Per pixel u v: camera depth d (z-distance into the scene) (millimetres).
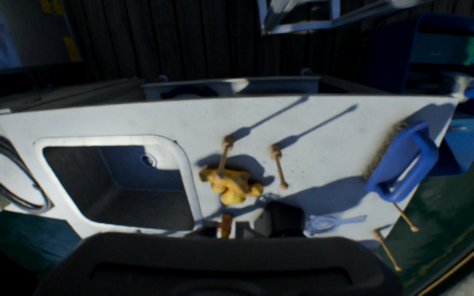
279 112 292
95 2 926
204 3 917
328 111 285
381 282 73
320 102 279
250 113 296
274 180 359
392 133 294
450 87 516
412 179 241
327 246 118
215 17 950
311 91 834
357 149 314
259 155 333
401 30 509
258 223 395
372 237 437
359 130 296
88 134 337
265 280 91
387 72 604
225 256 108
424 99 261
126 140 336
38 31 777
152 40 1024
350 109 281
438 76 551
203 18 955
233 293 68
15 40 676
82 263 89
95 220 492
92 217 494
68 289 70
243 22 954
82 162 485
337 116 288
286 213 367
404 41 503
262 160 338
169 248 114
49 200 550
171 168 557
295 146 319
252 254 111
